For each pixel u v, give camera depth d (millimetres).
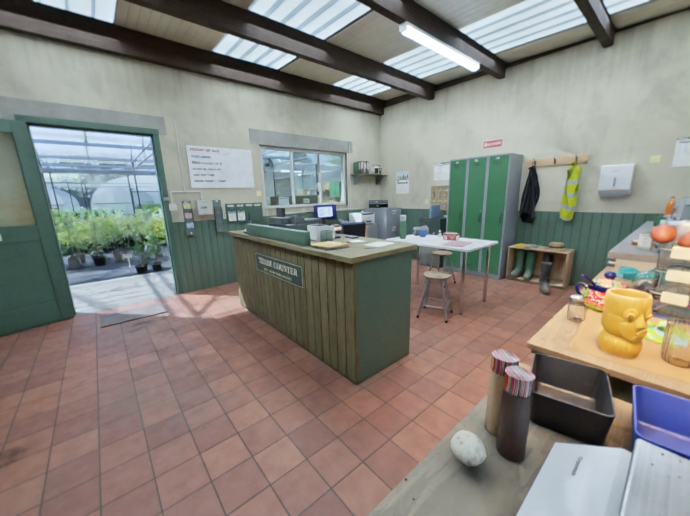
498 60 3986
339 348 2070
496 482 458
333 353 2141
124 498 1284
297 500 1256
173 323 3091
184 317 3241
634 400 523
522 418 472
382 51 3784
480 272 4478
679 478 351
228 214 4301
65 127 3116
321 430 1627
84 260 6373
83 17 2971
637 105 3251
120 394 1977
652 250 1782
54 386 2082
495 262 4280
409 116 5487
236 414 1765
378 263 1954
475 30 3353
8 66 2773
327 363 2229
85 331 2956
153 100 3532
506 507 422
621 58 3284
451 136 4932
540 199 4102
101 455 1505
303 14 3004
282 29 3153
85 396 1966
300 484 1325
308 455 1472
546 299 3485
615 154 3450
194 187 3956
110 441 1591
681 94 3004
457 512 417
